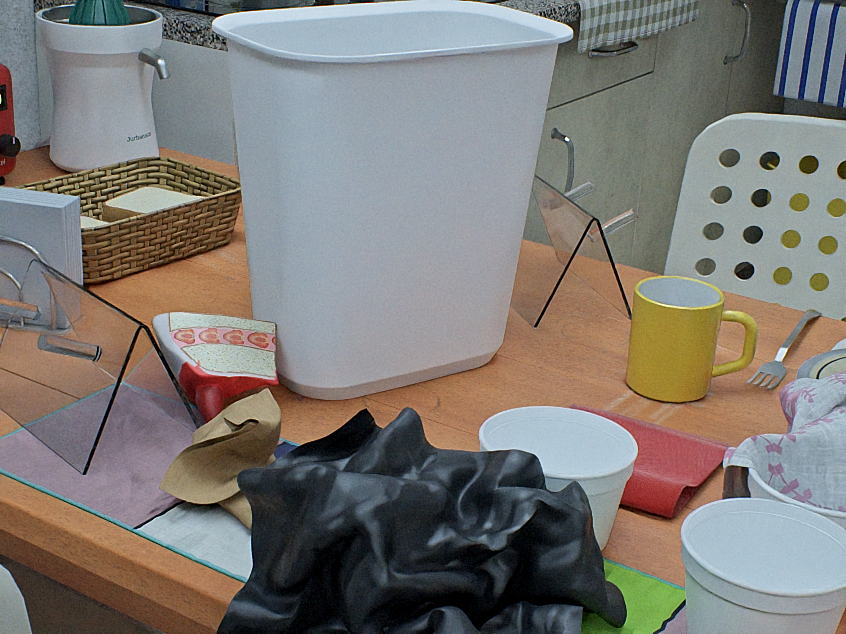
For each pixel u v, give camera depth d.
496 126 1.214
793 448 1.031
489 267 1.280
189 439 1.168
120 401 1.226
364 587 0.858
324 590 0.918
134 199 1.611
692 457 1.173
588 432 1.080
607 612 0.924
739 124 1.841
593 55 2.495
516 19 1.306
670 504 1.082
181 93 2.039
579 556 0.919
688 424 1.245
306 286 1.194
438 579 0.876
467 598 0.906
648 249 2.970
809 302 1.869
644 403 1.280
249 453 1.098
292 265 1.192
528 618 0.918
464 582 0.888
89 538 1.022
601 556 0.942
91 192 1.623
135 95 1.810
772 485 1.043
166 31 2.019
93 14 1.775
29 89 2.192
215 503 1.074
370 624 0.862
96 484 1.091
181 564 0.995
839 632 0.959
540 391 1.292
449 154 1.196
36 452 1.134
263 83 1.145
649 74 2.742
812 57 3.035
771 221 1.867
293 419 1.214
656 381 1.276
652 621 0.958
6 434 1.159
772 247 1.873
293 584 0.899
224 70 1.980
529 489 0.934
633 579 1.006
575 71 2.468
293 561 0.894
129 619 2.188
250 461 1.111
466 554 0.909
